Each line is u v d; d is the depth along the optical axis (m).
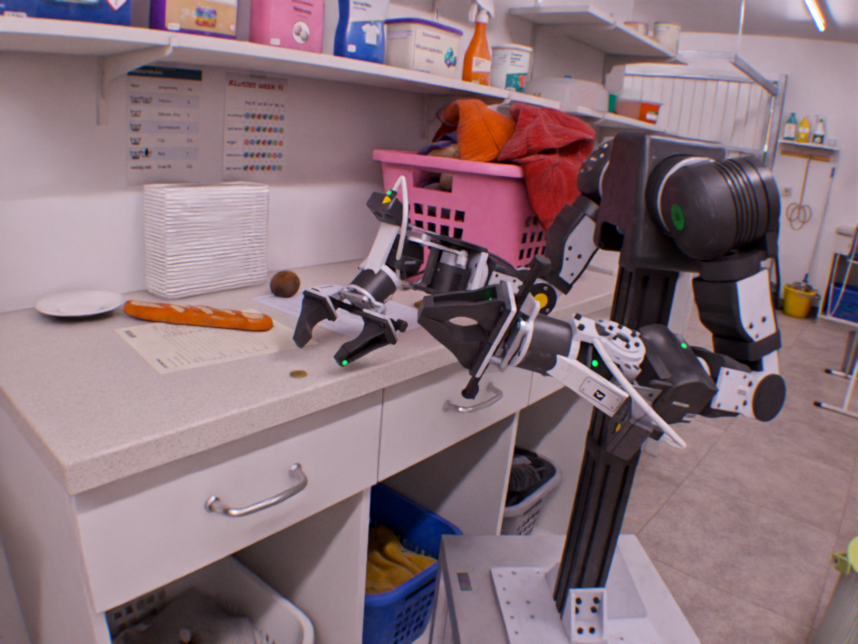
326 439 0.841
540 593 1.024
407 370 0.898
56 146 0.922
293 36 1.013
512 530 1.557
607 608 0.959
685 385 0.591
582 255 0.929
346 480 0.897
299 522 1.109
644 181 0.719
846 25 4.243
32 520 0.742
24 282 0.938
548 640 0.917
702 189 0.592
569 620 0.924
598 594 0.937
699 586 1.751
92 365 0.757
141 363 0.780
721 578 1.789
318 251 1.421
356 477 0.913
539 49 1.884
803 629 1.557
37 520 0.718
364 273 0.848
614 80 2.329
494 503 1.380
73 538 0.604
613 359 0.576
